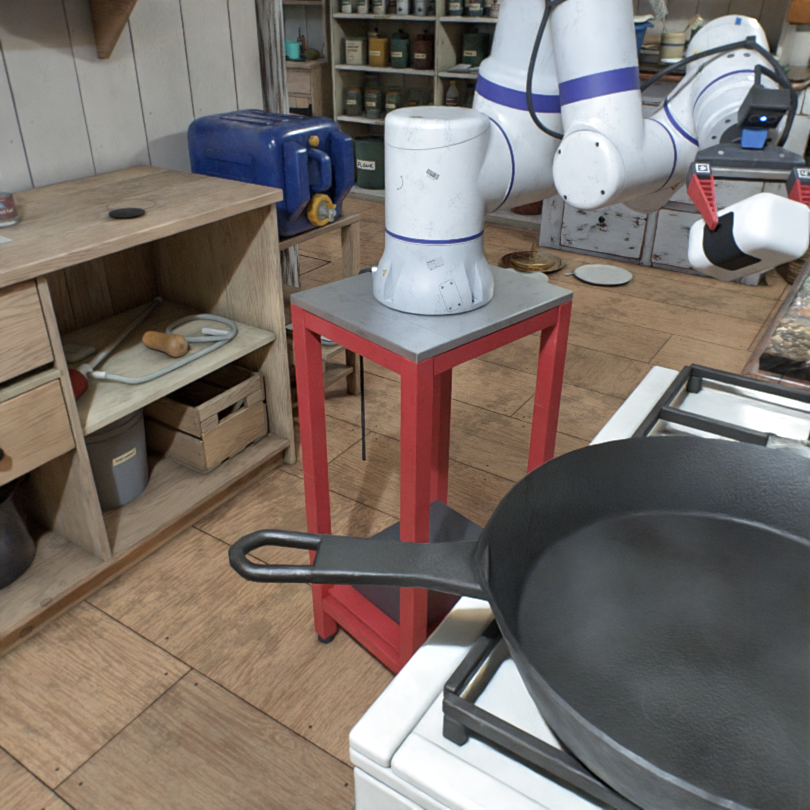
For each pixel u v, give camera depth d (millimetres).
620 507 478
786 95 806
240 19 2219
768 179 868
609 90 901
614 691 361
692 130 972
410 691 402
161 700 1484
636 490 479
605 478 472
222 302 2086
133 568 1818
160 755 1379
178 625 1658
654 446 476
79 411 1642
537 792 356
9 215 1524
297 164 1937
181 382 1778
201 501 1921
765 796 314
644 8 3863
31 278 1352
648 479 479
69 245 1432
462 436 2357
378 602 1490
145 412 2038
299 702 1482
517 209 4398
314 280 3583
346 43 4558
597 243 3872
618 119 911
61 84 1820
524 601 413
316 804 1298
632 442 474
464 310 1178
